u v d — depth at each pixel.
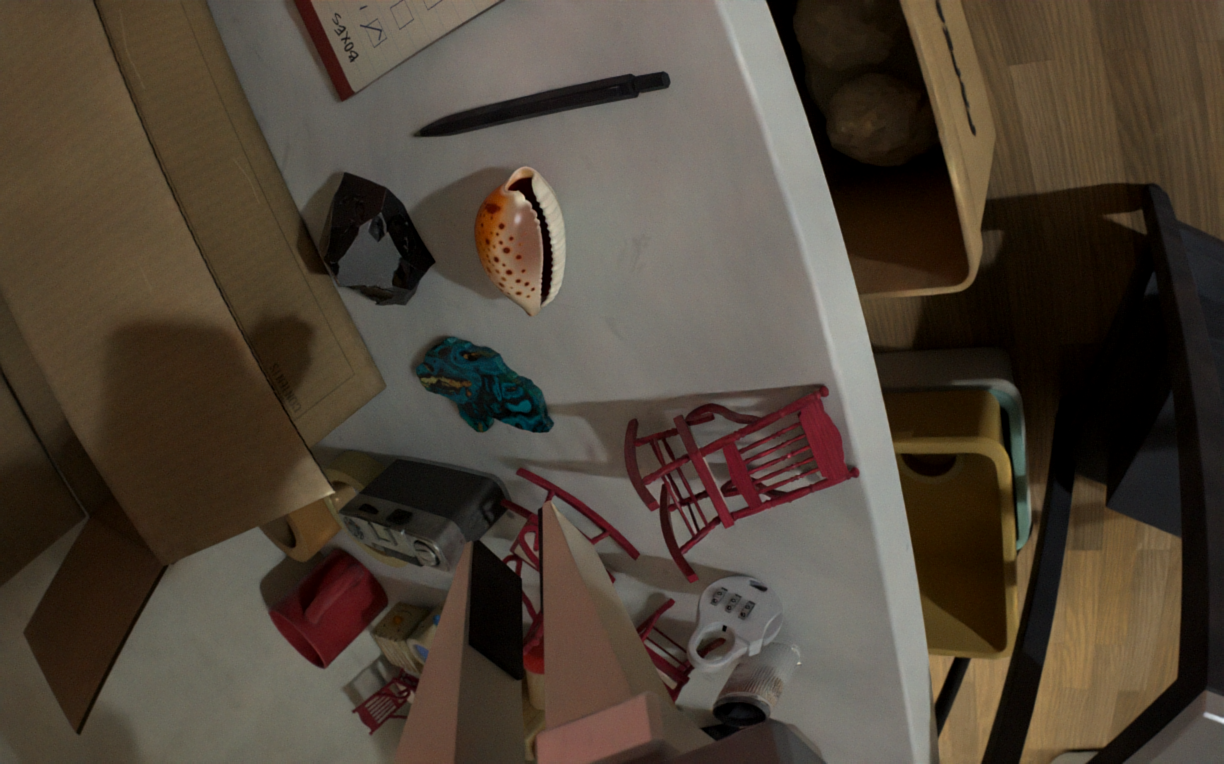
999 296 0.971
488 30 0.310
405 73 0.349
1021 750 0.569
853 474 0.327
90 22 0.272
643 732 0.112
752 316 0.319
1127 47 0.695
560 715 0.128
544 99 0.305
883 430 0.353
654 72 0.282
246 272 0.427
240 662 0.700
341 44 0.350
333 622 0.672
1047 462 1.052
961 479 0.942
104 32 0.276
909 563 0.387
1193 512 0.362
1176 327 0.514
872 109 0.776
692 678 0.502
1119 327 0.763
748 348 0.329
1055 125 0.804
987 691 1.373
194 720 0.648
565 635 0.143
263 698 0.715
